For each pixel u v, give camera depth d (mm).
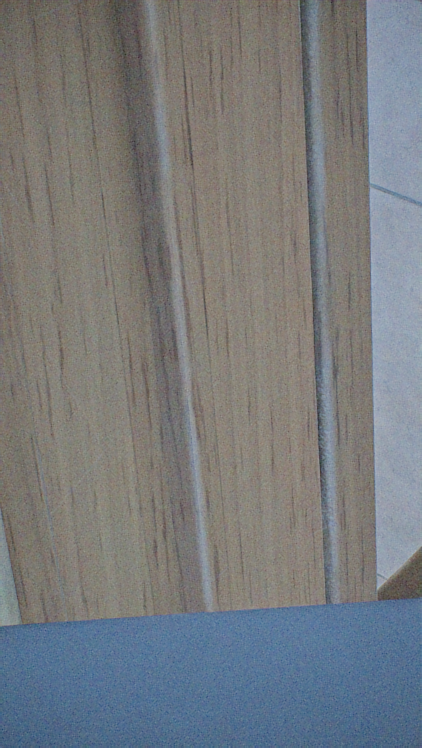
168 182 318
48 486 336
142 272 335
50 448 332
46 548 329
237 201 336
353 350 390
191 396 348
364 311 387
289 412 378
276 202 346
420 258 1352
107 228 322
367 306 387
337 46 343
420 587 551
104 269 325
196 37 309
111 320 333
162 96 308
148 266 333
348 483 410
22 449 313
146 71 305
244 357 357
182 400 349
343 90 350
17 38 287
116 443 348
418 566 558
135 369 344
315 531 406
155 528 370
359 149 362
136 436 352
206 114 319
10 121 292
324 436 397
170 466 363
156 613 382
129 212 325
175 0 301
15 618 251
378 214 1358
